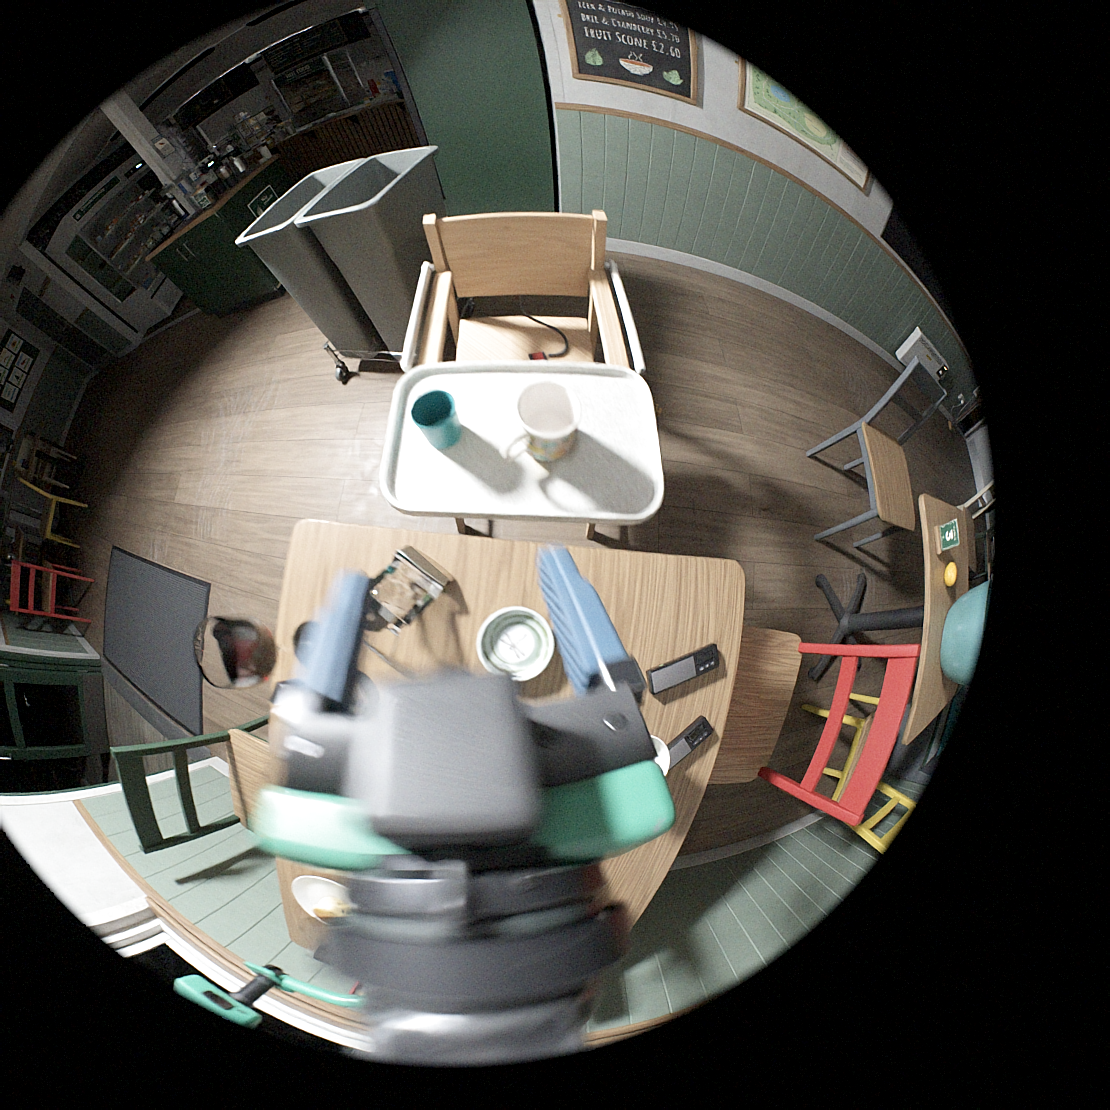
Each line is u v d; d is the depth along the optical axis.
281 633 0.516
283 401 1.617
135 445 1.949
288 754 0.058
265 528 1.455
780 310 1.188
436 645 0.467
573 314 1.408
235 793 0.743
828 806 0.192
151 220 1.803
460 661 0.455
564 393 0.439
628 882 0.298
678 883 0.575
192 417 1.798
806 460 1.019
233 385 1.761
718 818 0.760
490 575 0.475
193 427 1.768
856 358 0.984
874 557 0.796
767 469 1.067
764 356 1.164
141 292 1.888
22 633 1.004
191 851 0.537
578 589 0.104
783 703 0.522
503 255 0.603
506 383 0.543
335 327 1.210
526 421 0.507
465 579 0.480
